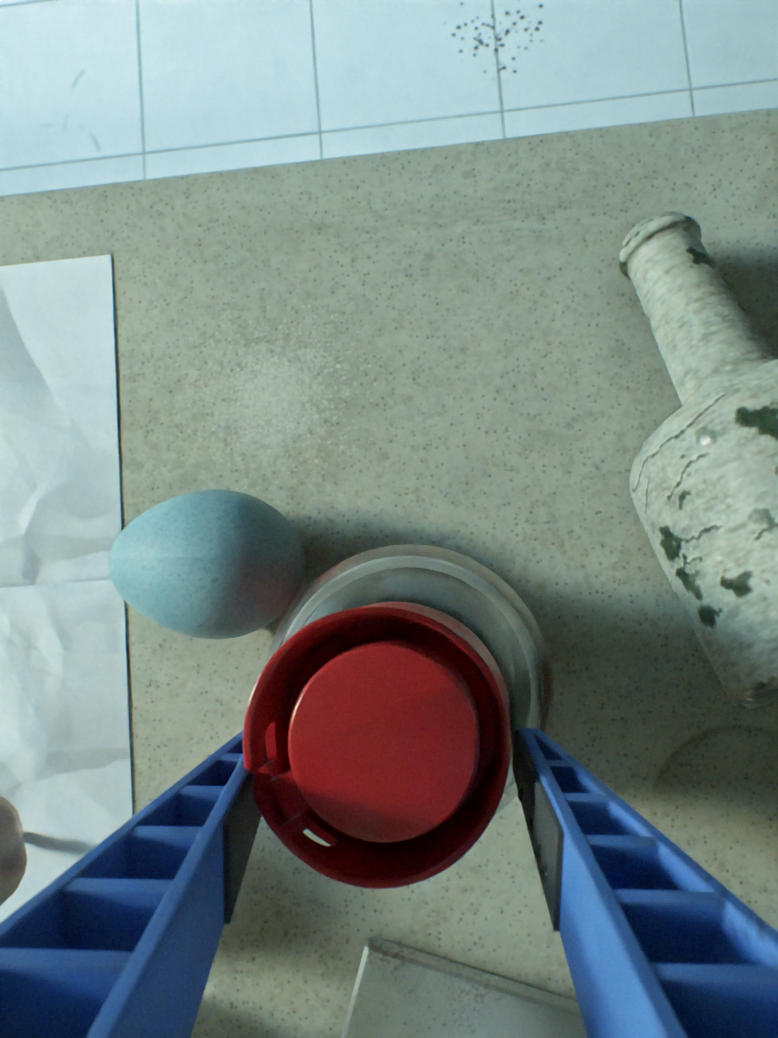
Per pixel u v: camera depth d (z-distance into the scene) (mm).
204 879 107
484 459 338
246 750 139
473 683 150
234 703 337
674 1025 75
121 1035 75
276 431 347
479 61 1306
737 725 320
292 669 147
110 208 363
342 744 136
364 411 345
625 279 341
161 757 338
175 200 361
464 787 134
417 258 349
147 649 343
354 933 324
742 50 1271
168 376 354
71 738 341
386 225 352
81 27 1371
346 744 136
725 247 339
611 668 326
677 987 83
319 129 1319
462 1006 307
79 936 99
